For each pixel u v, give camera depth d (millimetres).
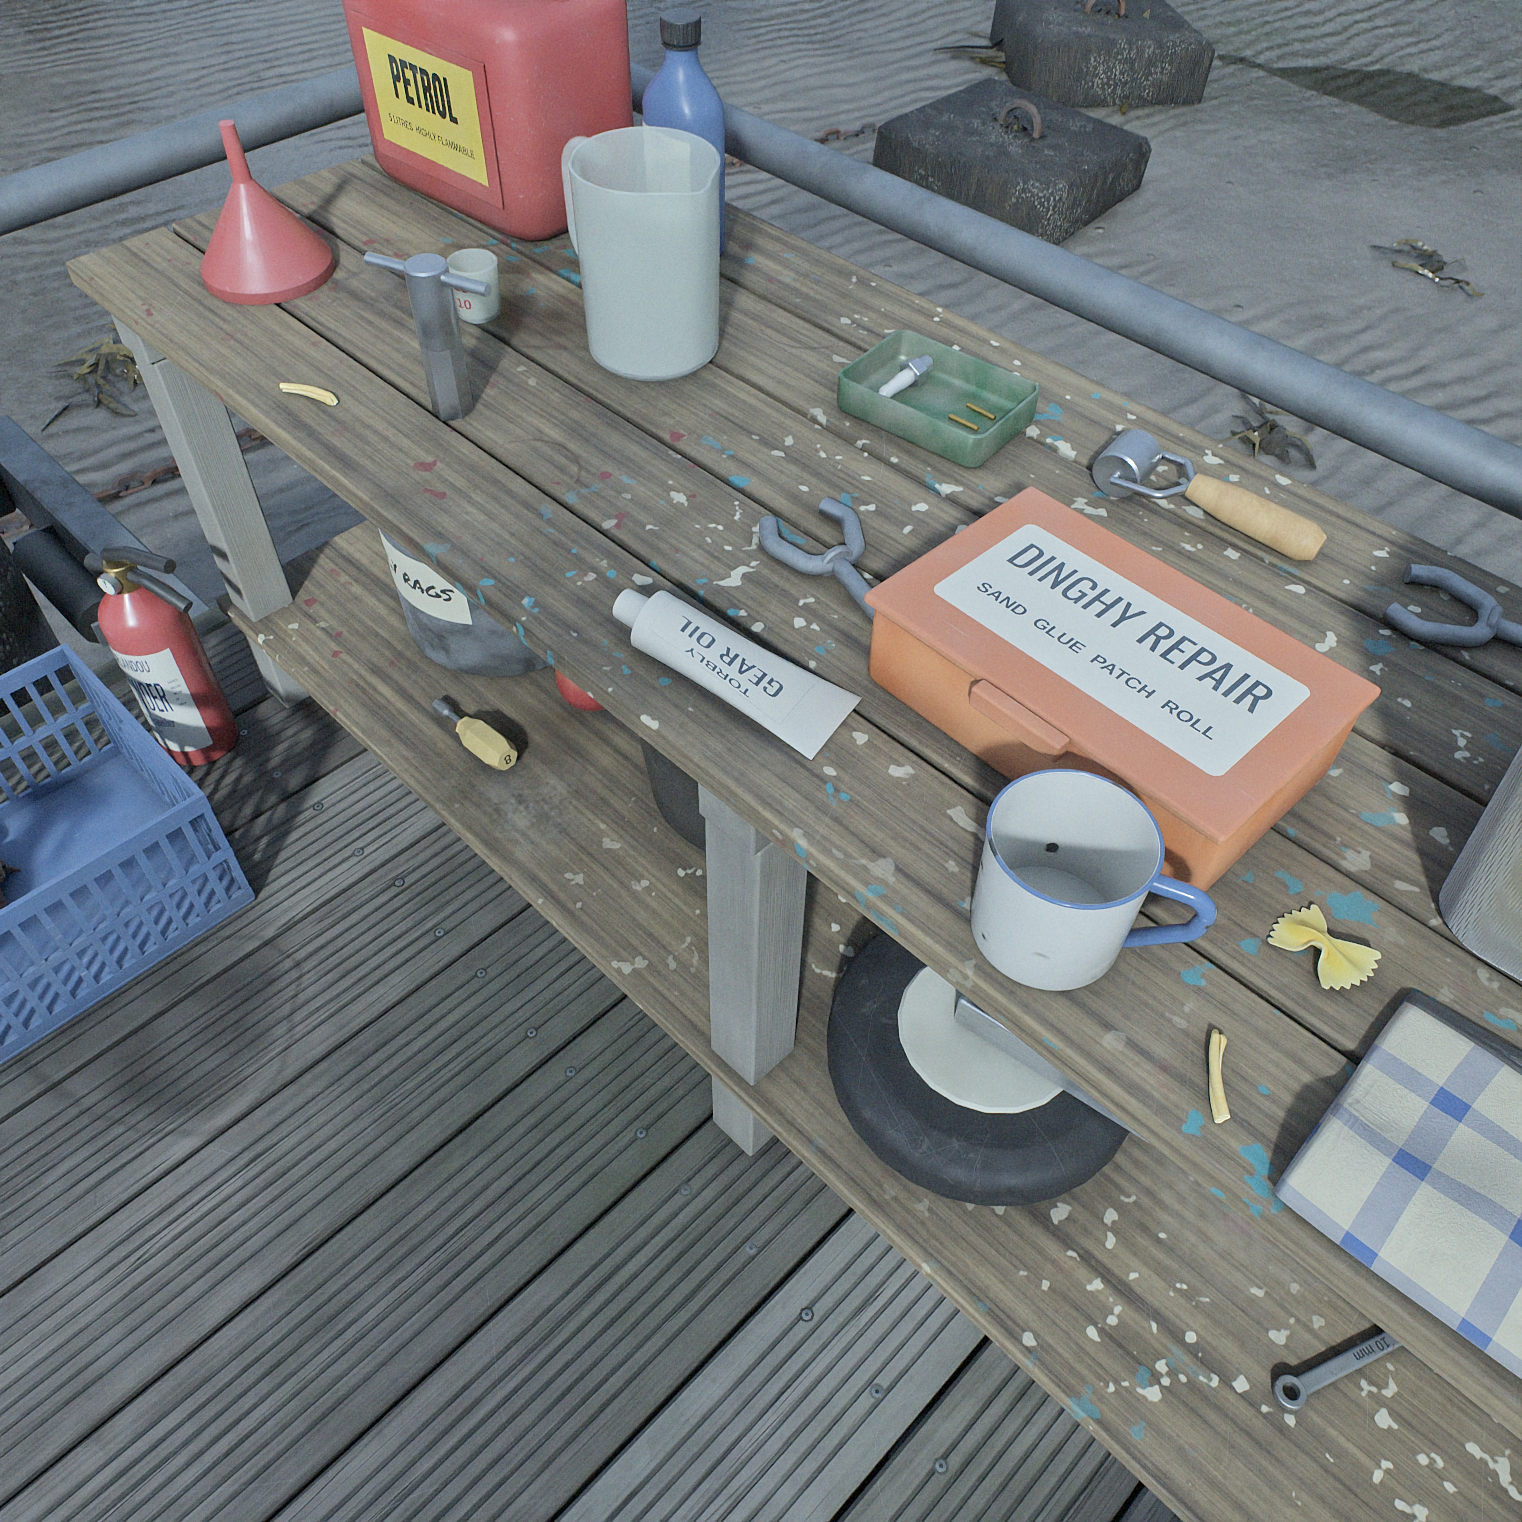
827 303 1078
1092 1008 635
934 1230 944
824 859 695
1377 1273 544
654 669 789
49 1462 967
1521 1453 850
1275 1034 626
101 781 1391
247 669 1515
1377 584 848
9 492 1928
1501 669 796
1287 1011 641
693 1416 986
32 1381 998
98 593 1703
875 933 1115
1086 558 757
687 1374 1011
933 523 885
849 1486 956
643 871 1156
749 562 856
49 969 1152
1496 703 777
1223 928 667
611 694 777
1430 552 870
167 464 3255
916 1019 988
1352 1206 551
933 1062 964
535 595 832
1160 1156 983
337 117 1266
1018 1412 991
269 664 1419
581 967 1249
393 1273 1056
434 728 1269
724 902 860
